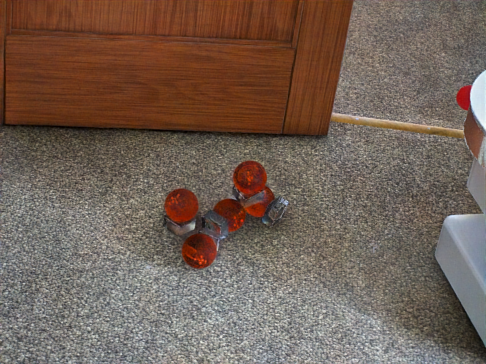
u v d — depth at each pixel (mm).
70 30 2691
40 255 2458
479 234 2505
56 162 2724
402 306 2465
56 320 2310
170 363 2254
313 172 2812
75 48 2704
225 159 2812
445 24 3498
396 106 3095
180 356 2272
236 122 2868
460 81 3239
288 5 2719
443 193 2807
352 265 2553
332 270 2531
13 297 2348
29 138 2787
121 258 2481
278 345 2328
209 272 2479
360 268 2548
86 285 2402
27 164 2704
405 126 3015
